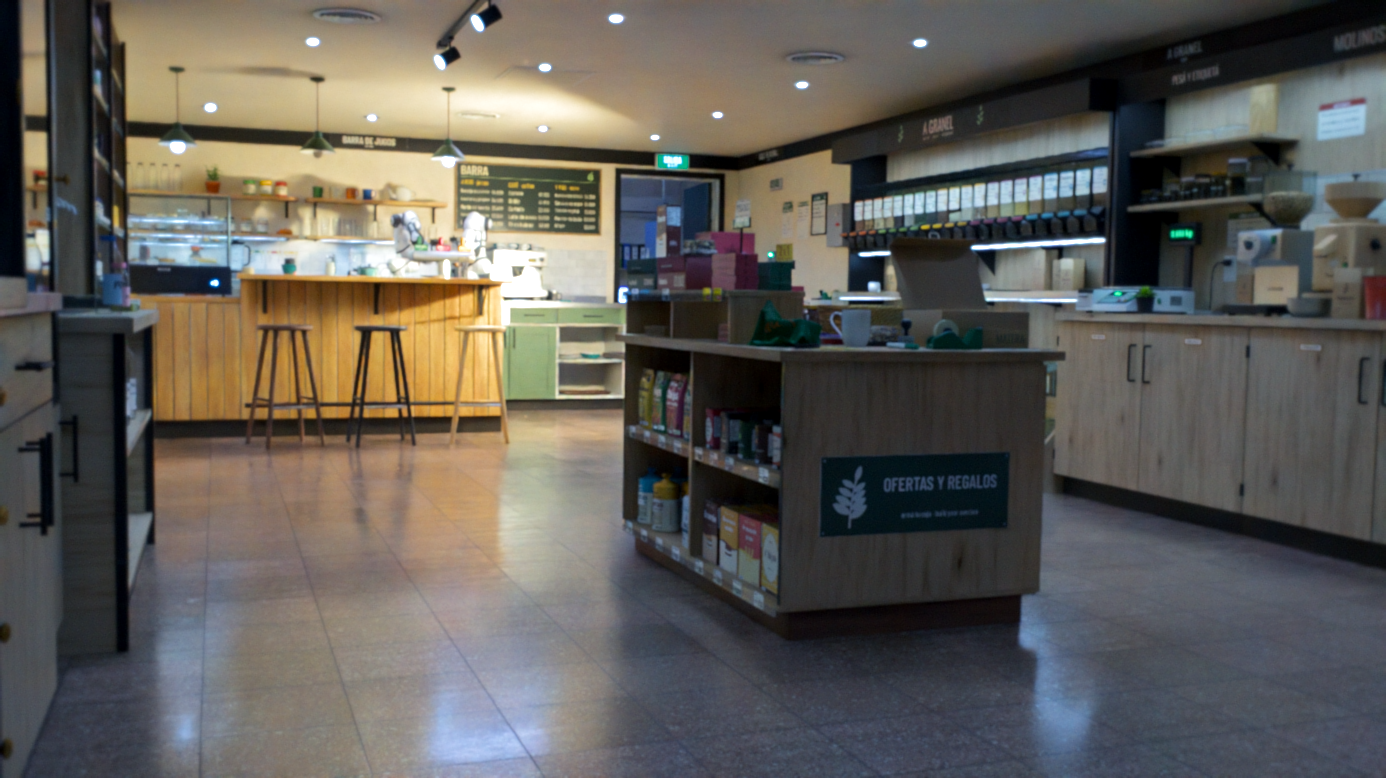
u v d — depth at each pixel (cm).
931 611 367.4
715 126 975.4
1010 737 276.9
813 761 260.4
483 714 286.2
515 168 1104.5
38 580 241.2
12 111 259.6
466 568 440.2
